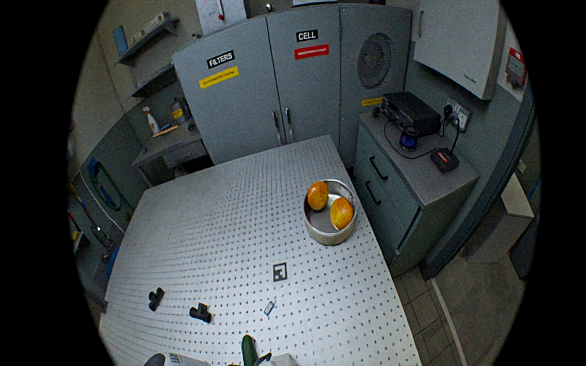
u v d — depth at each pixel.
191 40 1.040
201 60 0.678
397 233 0.717
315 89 0.899
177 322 0.403
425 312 0.885
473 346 0.583
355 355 0.335
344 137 1.132
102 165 0.829
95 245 0.663
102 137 0.854
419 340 0.784
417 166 0.623
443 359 0.641
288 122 0.955
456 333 0.705
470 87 0.437
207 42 0.641
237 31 0.653
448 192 0.513
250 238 0.601
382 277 0.450
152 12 0.821
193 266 0.540
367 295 0.427
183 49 0.622
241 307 0.445
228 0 0.706
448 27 0.454
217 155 0.998
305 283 0.477
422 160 0.641
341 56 0.822
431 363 0.660
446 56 0.518
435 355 0.682
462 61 0.442
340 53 0.830
